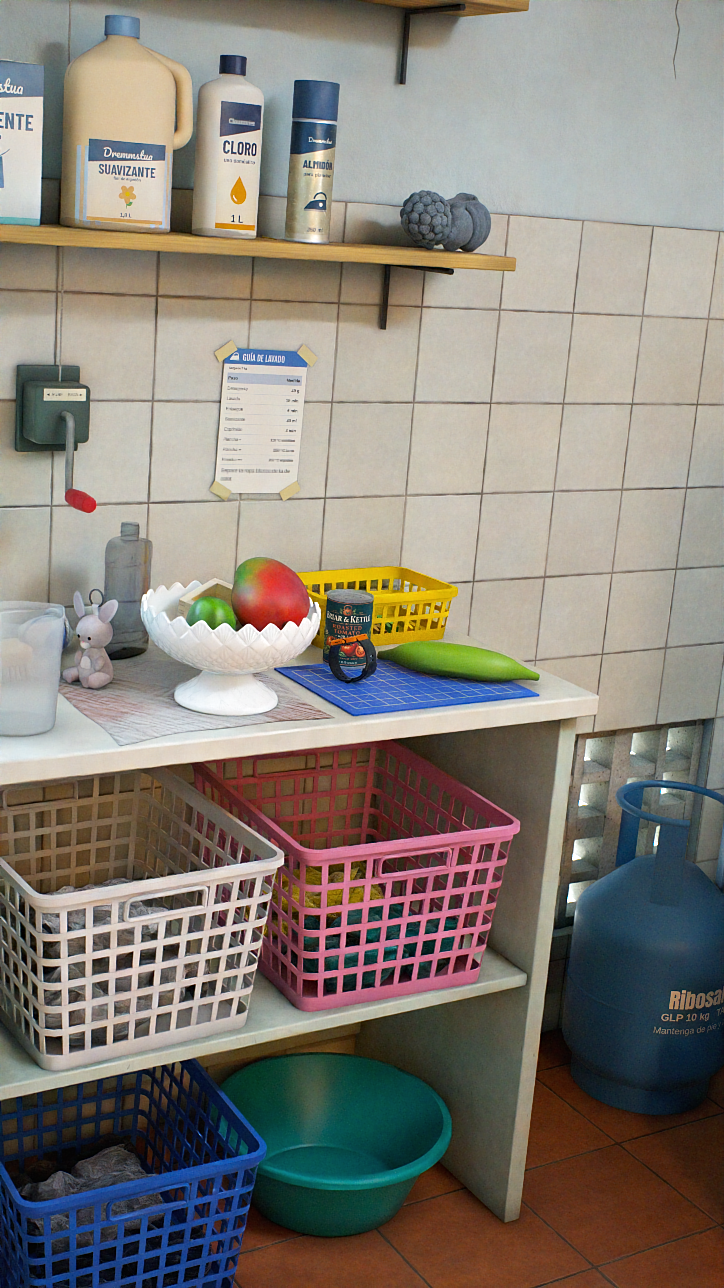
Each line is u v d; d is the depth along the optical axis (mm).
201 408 2417
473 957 2416
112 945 2038
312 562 2586
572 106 2616
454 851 2278
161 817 2429
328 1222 2437
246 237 2237
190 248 2127
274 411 2477
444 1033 2637
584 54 2601
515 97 2557
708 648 3086
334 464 2560
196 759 1988
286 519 2541
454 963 2434
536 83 2570
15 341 2247
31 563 2344
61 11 2165
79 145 2085
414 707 2168
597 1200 2609
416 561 2689
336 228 2453
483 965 2442
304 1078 2697
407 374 2585
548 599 2854
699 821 3201
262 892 2323
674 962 2770
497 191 2585
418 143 2491
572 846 3074
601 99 2640
